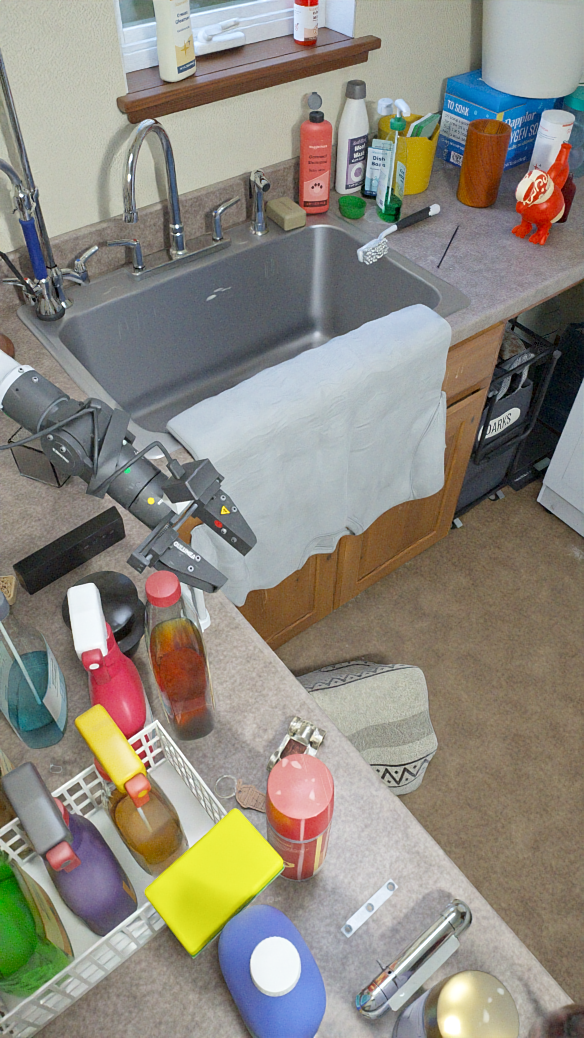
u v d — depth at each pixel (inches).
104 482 27.83
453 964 28.44
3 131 49.98
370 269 65.05
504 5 62.04
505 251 63.74
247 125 61.80
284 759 25.71
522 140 72.92
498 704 74.48
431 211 66.21
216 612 39.11
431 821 66.80
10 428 48.32
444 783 69.12
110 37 50.43
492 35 65.08
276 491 52.53
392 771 65.61
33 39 47.49
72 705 35.51
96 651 25.67
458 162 74.25
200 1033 26.86
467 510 87.27
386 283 64.18
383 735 64.82
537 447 97.13
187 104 56.39
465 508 87.76
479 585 84.15
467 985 20.16
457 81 69.70
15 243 55.63
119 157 56.50
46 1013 27.06
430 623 80.76
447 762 70.47
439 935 27.63
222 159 62.39
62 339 56.07
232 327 67.72
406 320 54.73
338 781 33.23
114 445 30.11
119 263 61.55
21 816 21.68
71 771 33.38
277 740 34.48
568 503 86.75
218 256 62.42
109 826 31.65
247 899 24.34
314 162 63.56
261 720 35.13
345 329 72.05
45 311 54.33
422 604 82.38
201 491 28.33
